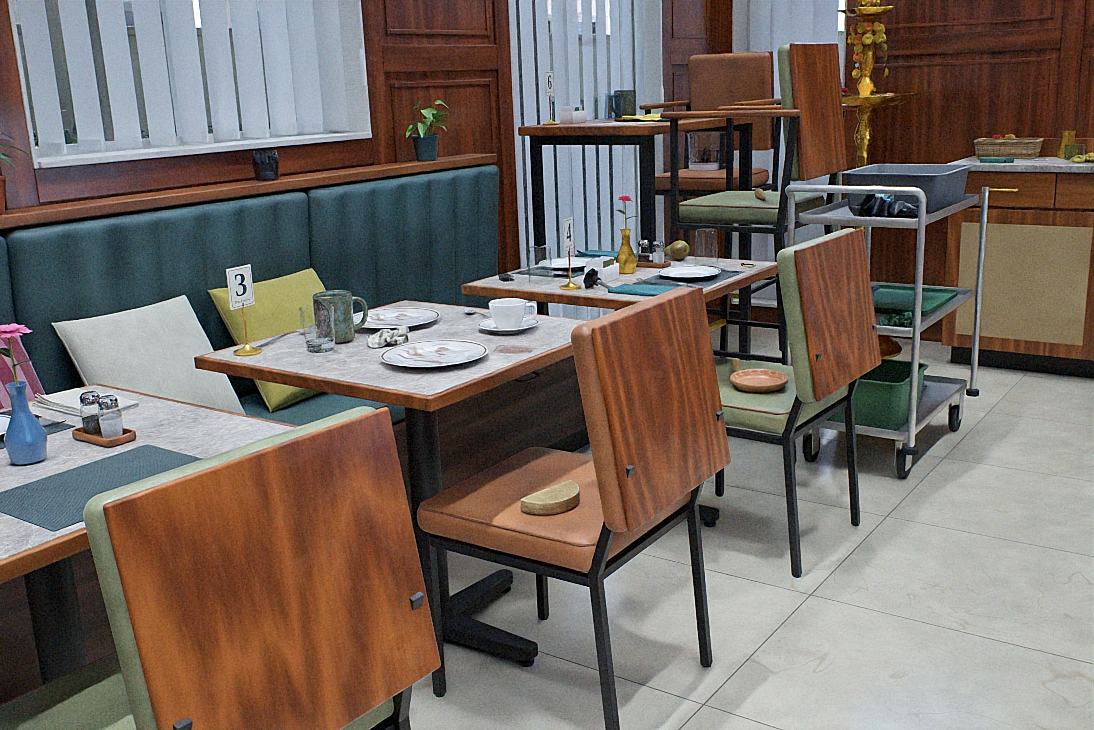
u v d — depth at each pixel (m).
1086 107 4.740
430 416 2.530
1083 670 2.429
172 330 2.774
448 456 3.308
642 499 2.051
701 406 2.262
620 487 2.009
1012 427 4.056
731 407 2.918
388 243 3.558
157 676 1.237
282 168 3.369
